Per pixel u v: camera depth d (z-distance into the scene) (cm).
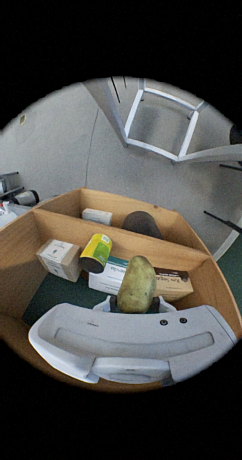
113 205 68.7
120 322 7.5
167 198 70.1
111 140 50.4
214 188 54.8
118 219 74.8
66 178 70.5
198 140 37.5
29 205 74.0
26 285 29.5
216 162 42.3
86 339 5.3
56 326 5.8
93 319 7.7
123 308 11.0
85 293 45.2
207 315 5.7
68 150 55.6
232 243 68.7
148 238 30.0
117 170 63.7
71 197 56.4
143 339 5.2
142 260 14.8
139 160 57.2
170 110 28.7
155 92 17.0
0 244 17.0
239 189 45.5
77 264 34.8
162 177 61.5
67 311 8.4
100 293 47.3
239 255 56.2
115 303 12.5
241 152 6.7
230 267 64.3
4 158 50.4
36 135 43.0
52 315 6.9
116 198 65.3
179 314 7.3
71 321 7.0
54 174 68.5
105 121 41.1
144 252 32.6
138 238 29.6
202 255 29.7
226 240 77.6
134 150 53.3
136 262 14.7
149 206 65.1
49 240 35.1
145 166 59.1
